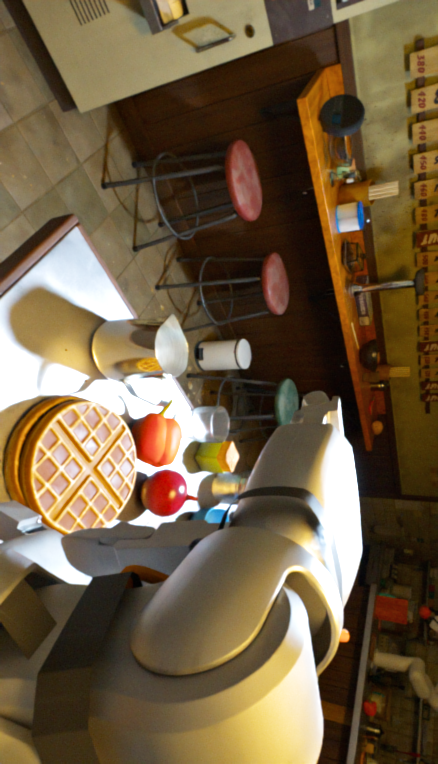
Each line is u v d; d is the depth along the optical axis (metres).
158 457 0.644
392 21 1.438
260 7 1.217
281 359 2.812
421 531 4.141
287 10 1.207
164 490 0.661
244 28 1.262
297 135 1.774
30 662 0.102
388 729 3.930
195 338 2.491
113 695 0.096
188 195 2.099
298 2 1.189
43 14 1.362
